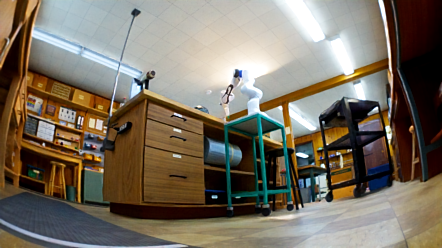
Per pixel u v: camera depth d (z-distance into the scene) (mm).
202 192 1720
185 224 1100
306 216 1018
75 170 3351
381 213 456
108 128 1802
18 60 791
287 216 1234
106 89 4060
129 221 1024
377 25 2483
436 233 98
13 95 879
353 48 3122
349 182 1924
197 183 1709
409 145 1575
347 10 2349
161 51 3202
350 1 2179
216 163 2193
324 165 6796
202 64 3605
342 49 3078
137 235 542
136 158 1447
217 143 2167
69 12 2036
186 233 709
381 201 755
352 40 2934
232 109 5311
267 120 1921
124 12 2344
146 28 2696
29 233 185
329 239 361
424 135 834
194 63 3564
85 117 3875
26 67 948
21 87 1001
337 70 3787
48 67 2986
